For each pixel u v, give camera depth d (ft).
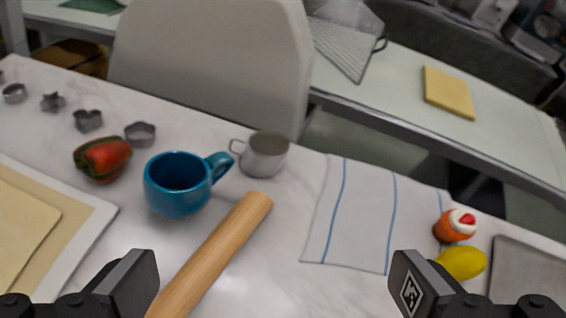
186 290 1.235
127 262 0.329
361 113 2.443
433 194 2.094
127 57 2.307
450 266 1.536
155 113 2.053
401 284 0.347
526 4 5.991
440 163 3.857
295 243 1.656
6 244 1.201
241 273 1.484
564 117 9.010
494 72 6.911
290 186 1.896
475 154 2.401
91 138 1.806
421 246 1.796
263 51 1.966
